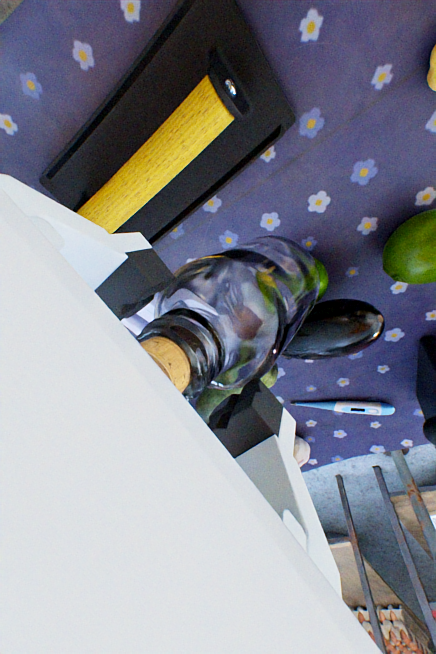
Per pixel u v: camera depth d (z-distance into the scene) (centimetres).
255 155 32.7
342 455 59.8
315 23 29.2
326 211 36.7
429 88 31.0
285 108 31.3
